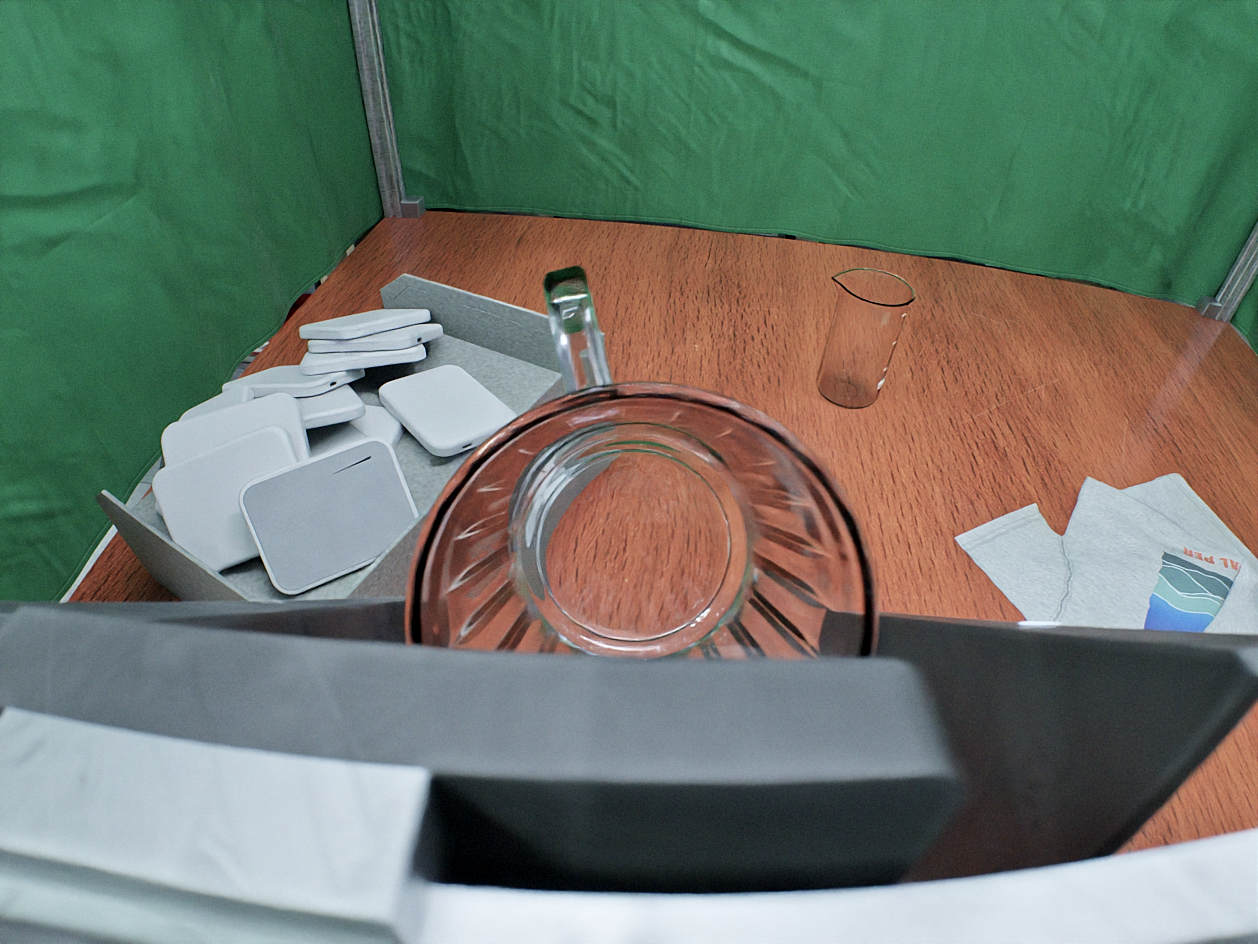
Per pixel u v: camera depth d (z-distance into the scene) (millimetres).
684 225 1082
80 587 485
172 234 567
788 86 825
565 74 846
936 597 518
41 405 444
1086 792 53
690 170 928
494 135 923
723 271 888
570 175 950
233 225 644
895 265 931
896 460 632
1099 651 54
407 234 947
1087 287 935
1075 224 884
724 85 832
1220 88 704
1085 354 793
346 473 420
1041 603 508
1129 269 917
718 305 823
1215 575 506
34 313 429
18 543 427
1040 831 59
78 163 436
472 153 940
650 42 809
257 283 703
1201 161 773
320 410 461
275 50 653
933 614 506
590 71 840
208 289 637
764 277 881
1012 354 780
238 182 643
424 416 512
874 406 691
